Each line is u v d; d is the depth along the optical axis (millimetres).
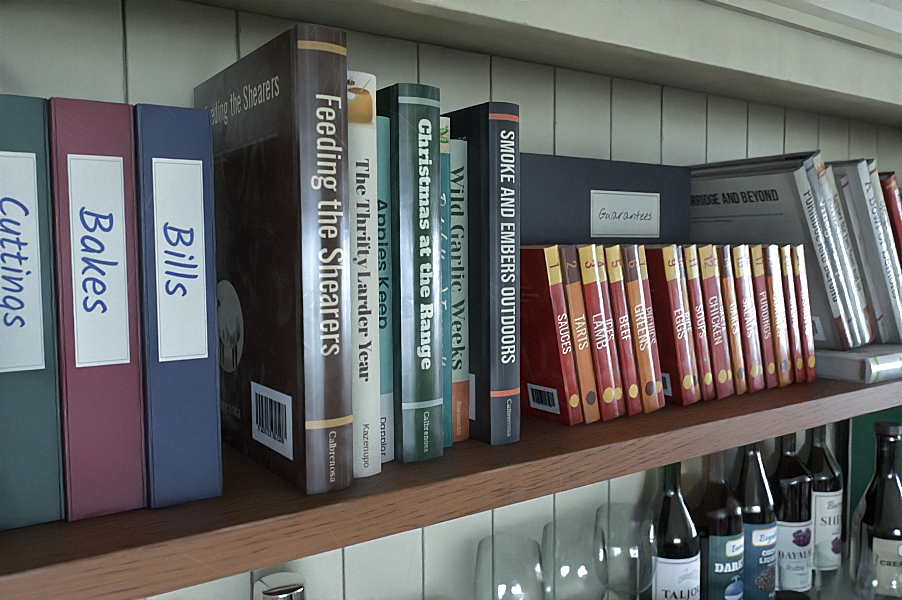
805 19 638
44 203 407
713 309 724
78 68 589
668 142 988
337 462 467
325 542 440
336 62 455
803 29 647
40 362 410
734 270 745
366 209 487
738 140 1073
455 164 573
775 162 849
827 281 838
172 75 629
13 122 397
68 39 584
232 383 567
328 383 461
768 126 1113
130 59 610
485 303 573
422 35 744
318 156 450
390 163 524
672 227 884
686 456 627
